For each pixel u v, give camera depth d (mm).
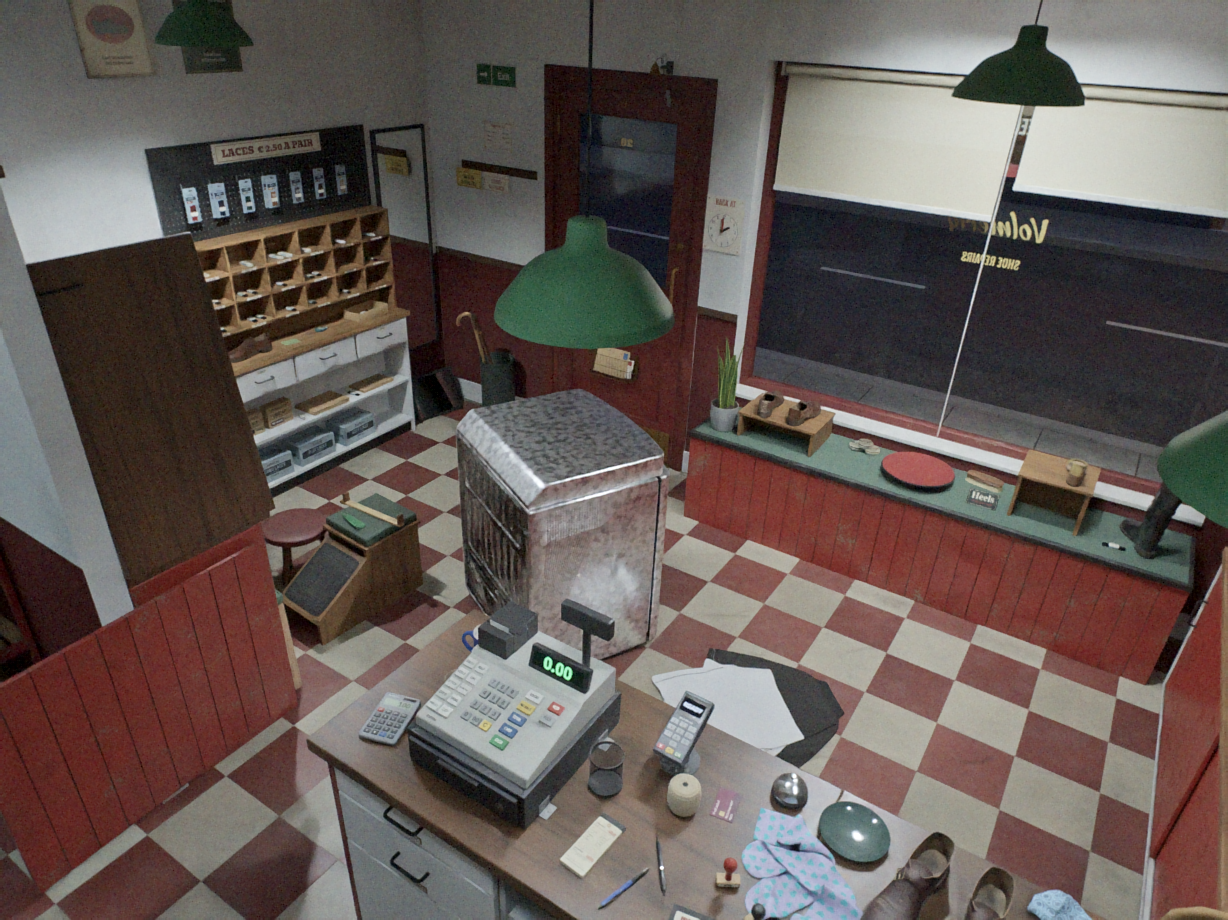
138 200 3831
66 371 2296
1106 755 3284
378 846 2153
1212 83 3060
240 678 2991
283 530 3829
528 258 5139
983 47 3404
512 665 2016
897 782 3131
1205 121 3175
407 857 2082
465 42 4767
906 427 4350
